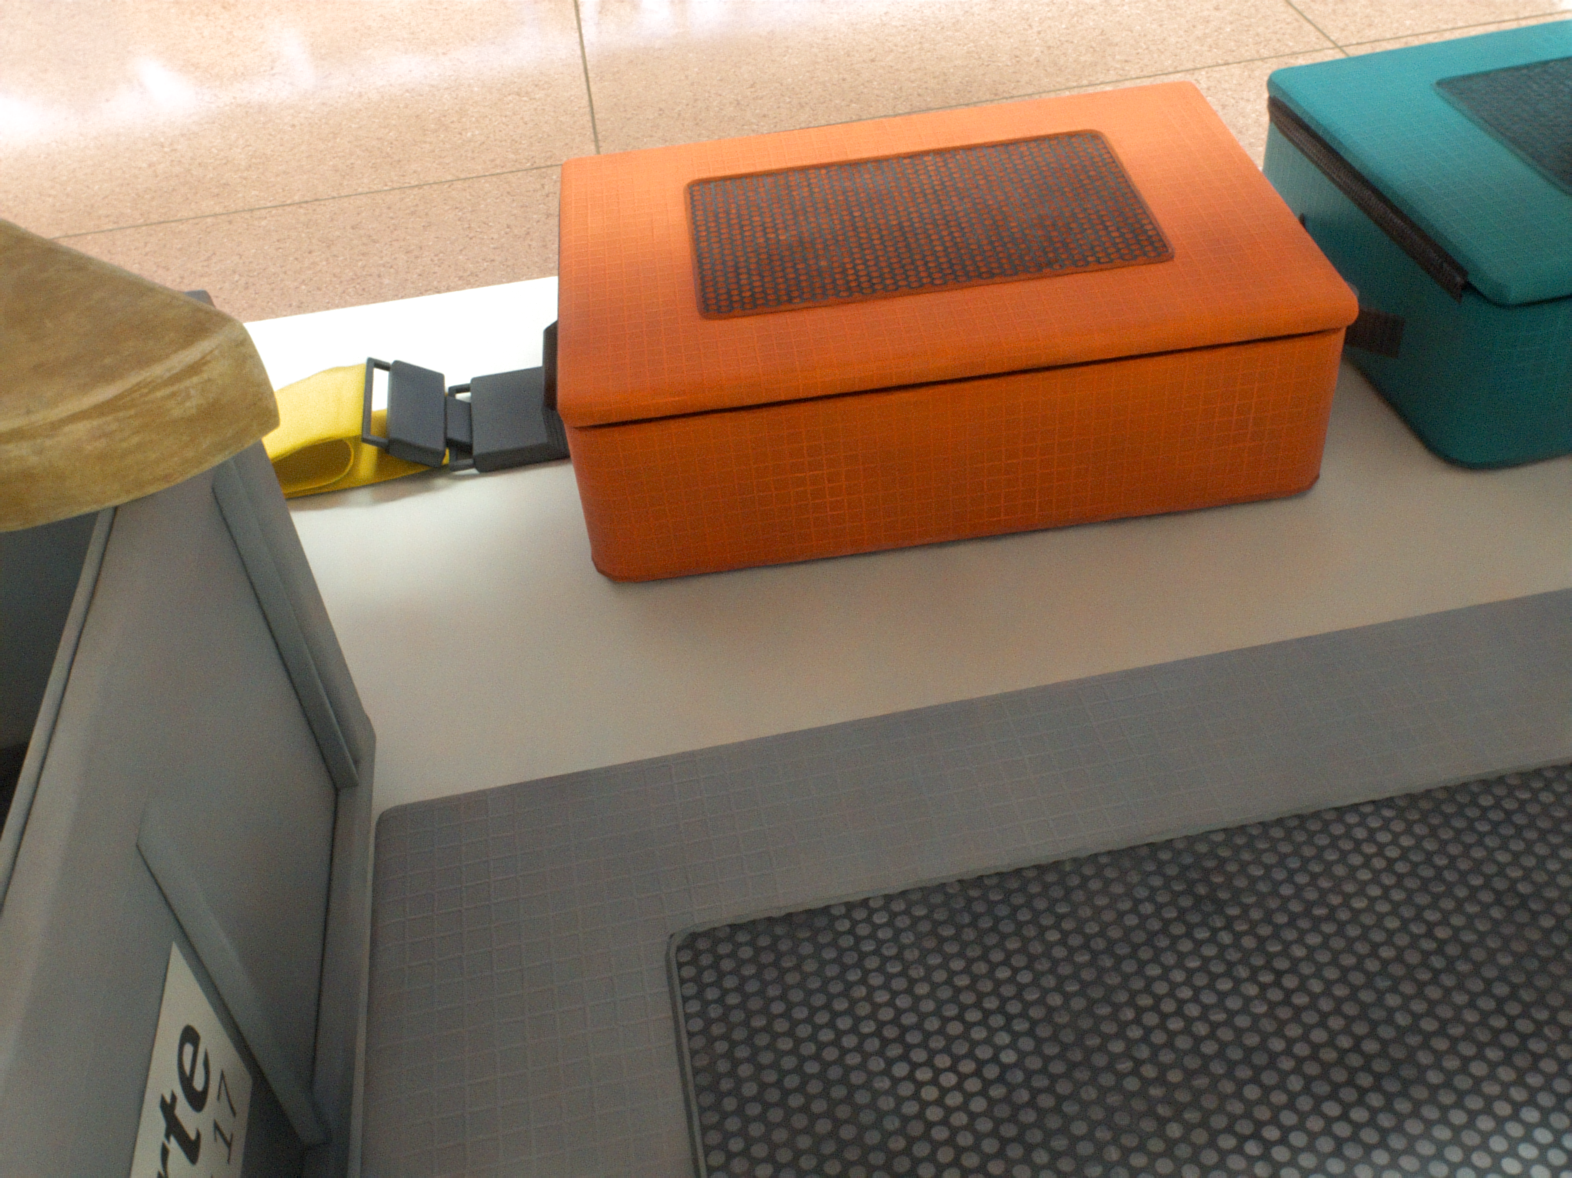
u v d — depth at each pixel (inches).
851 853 12.93
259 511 15.54
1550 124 22.31
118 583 11.44
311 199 47.19
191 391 11.90
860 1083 11.32
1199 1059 11.24
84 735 10.25
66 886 9.45
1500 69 23.73
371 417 23.25
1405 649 14.17
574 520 22.47
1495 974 11.57
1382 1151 10.61
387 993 12.28
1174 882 12.43
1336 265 23.50
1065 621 19.98
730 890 12.75
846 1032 11.62
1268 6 51.94
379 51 55.77
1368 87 23.78
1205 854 12.59
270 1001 14.05
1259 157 43.99
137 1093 10.79
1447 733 13.37
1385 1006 11.41
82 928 9.58
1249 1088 11.04
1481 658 14.00
